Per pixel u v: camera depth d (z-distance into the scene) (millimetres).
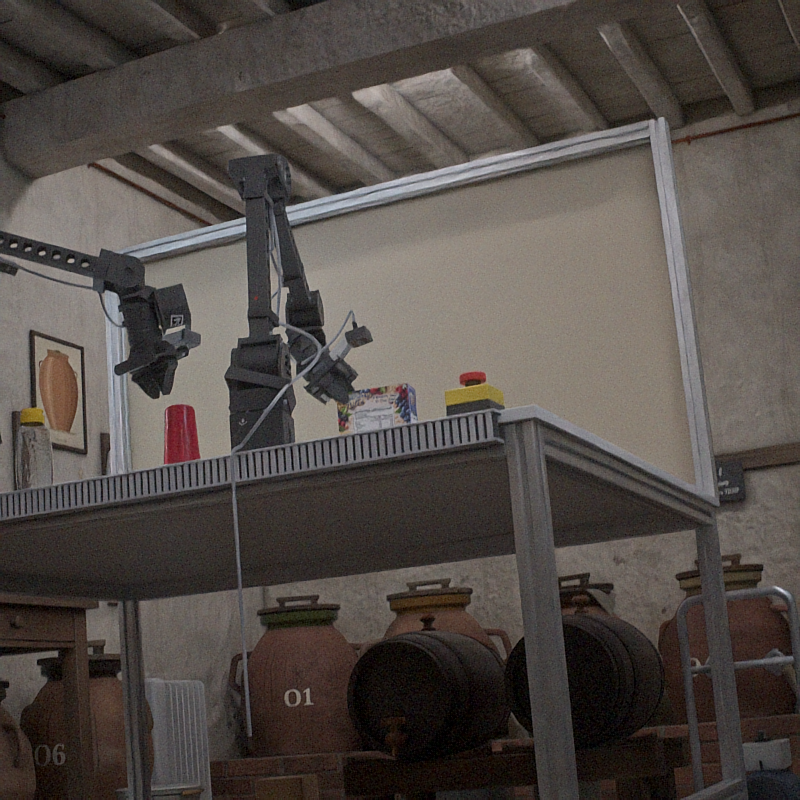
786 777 3209
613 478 2302
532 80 5744
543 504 1926
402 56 4673
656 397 3197
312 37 4744
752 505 5727
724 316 5898
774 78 5890
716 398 5858
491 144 6391
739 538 5728
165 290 2512
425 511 2751
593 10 4445
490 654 3795
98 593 3501
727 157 5997
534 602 1908
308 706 5746
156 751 5109
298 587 6509
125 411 3772
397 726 3534
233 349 2211
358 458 1995
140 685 3608
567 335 3309
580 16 4474
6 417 5033
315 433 3542
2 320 5098
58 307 5434
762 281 5854
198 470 2101
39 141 5173
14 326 5159
